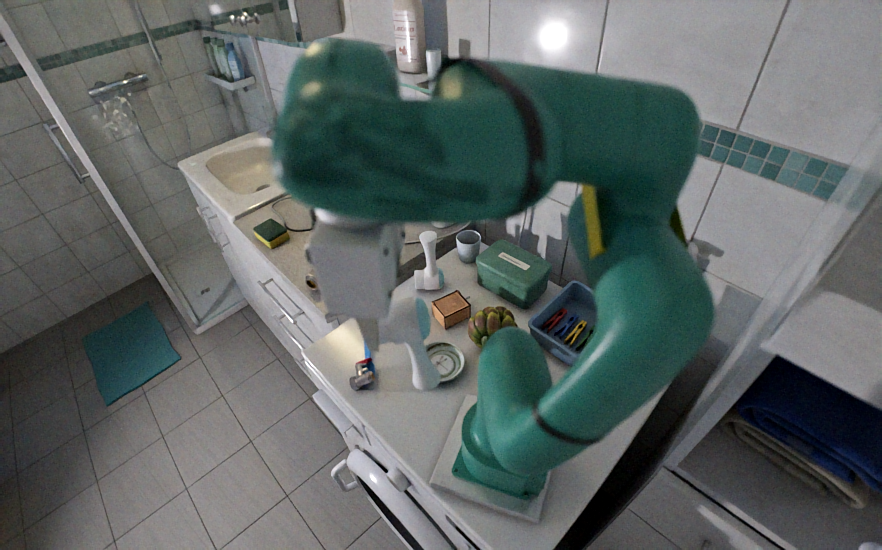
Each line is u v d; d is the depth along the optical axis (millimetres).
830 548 481
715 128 581
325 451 1550
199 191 1392
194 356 1913
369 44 241
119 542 1291
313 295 941
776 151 534
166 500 1405
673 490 590
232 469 1497
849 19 408
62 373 1854
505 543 560
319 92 206
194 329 1974
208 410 1691
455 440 666
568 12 649
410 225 1121
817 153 498
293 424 1638
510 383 415
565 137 249
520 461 368
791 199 550
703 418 503
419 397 749
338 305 350
